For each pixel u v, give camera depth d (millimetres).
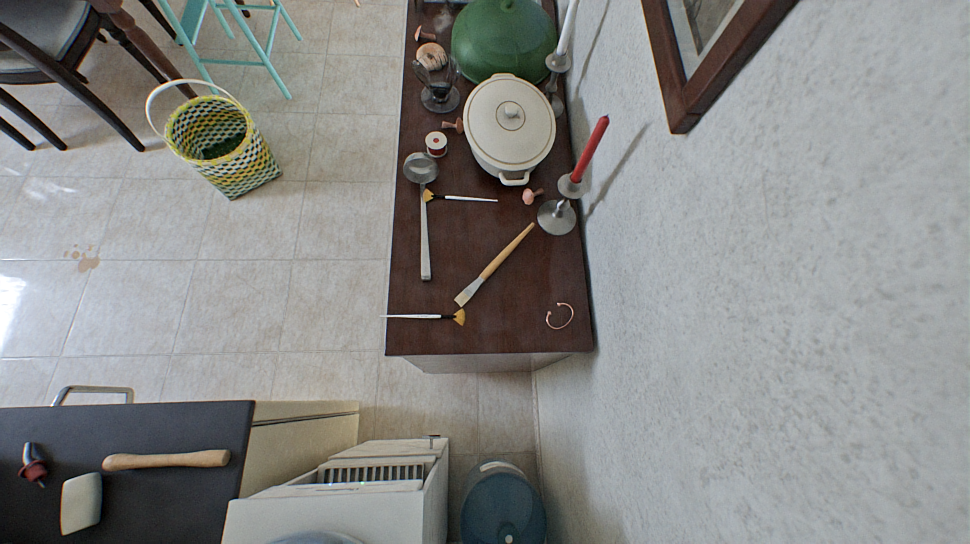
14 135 1738
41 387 1475
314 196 1829
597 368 820
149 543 655
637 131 626
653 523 579
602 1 784
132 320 1580
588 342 803
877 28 264
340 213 1807
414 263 838
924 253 237
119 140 1862
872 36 267
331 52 2141
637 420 630
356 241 1764
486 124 823
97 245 1678
